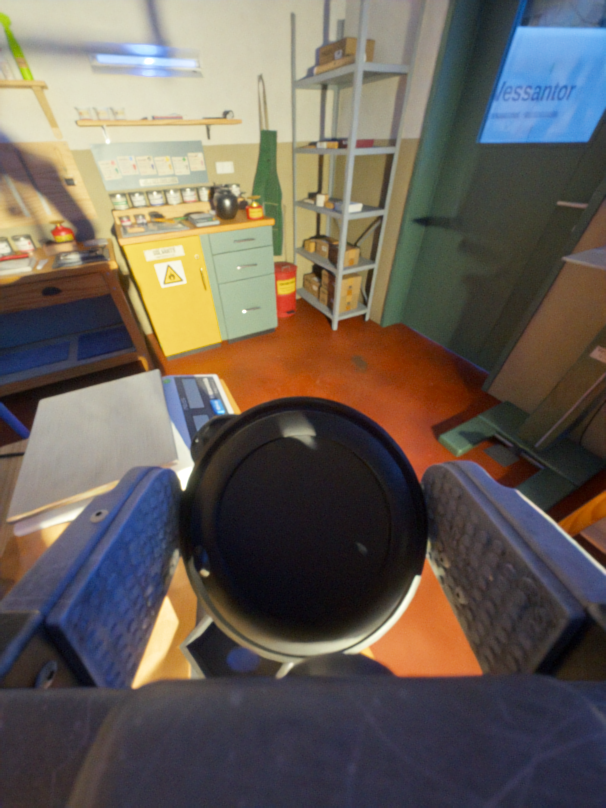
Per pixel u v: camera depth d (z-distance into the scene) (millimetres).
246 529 84
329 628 75
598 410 1396
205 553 80
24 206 1789
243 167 2201
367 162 2178
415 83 1689
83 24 1508
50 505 333
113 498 72
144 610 72
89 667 53
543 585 52
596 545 1078
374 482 87
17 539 337
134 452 386
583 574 52
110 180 1906
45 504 333
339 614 77
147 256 1762
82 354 2050
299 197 2517
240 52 1829
